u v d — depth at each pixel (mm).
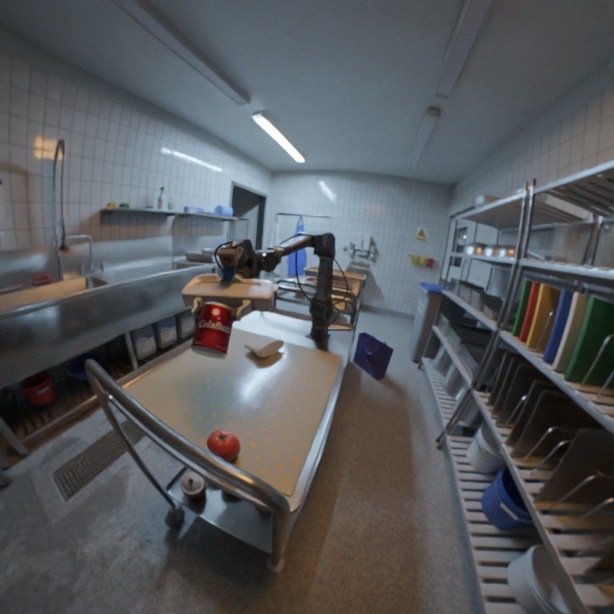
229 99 1407
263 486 178
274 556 315
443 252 3329
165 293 1540
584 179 326
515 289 733
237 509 564
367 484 908
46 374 813
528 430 464
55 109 570
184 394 458
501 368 765
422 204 3198
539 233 934
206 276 432
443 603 288
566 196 466
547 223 810
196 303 373
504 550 394
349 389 1778
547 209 652
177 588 320
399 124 1593
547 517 239
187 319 2030
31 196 667
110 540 380
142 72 804
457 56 554
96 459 685
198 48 720
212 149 2270
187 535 526
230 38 683
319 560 514
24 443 521
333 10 498
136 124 1198
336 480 939
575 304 370
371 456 1103
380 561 493
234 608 305
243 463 316
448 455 1039
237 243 441
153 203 1776
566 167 596
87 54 489
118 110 978
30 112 453
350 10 485
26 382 677
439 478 882
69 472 543
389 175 3236
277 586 401
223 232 3080
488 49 458
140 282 1275
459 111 1067
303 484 292
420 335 2177
